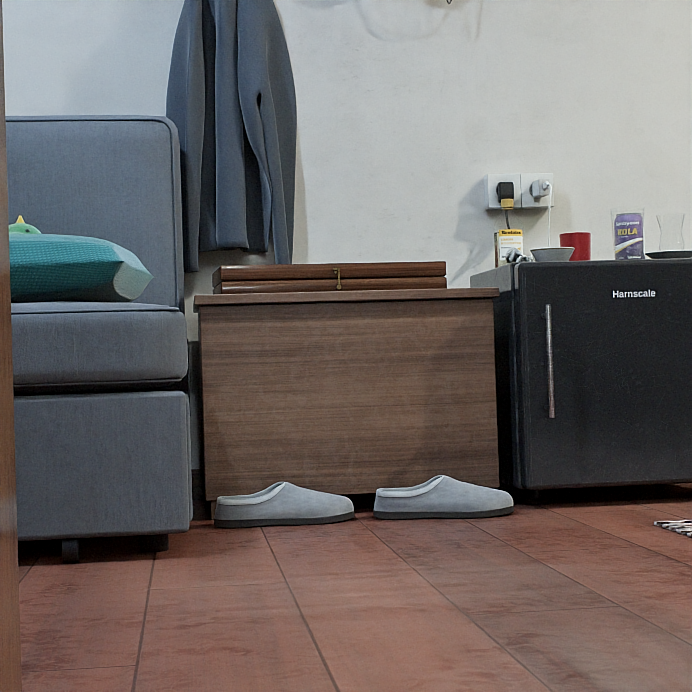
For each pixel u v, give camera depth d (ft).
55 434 6.677
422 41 10.019
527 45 10.121
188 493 6.887
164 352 6.746
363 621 4.975
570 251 8.835
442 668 4.181
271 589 5.746
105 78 9.716
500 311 8.903
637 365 8.456
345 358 8.489
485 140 10.065
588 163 10.163
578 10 10.177
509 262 9.282
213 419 8.376
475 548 6.777
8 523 1.468
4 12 9.634
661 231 10.226
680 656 4.239
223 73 9.435
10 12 9.640
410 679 4.051
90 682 4.147
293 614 5.159
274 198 9.535
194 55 9.325
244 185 9.476
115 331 6.705
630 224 9.212
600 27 10.197
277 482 8.156
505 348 8.796
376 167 9.956
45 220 8.905
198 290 9.771
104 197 8.954
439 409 8.560
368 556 6.621
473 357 8.595
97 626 5.047
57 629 5.014
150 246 9.008
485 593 5.480
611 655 4.284
